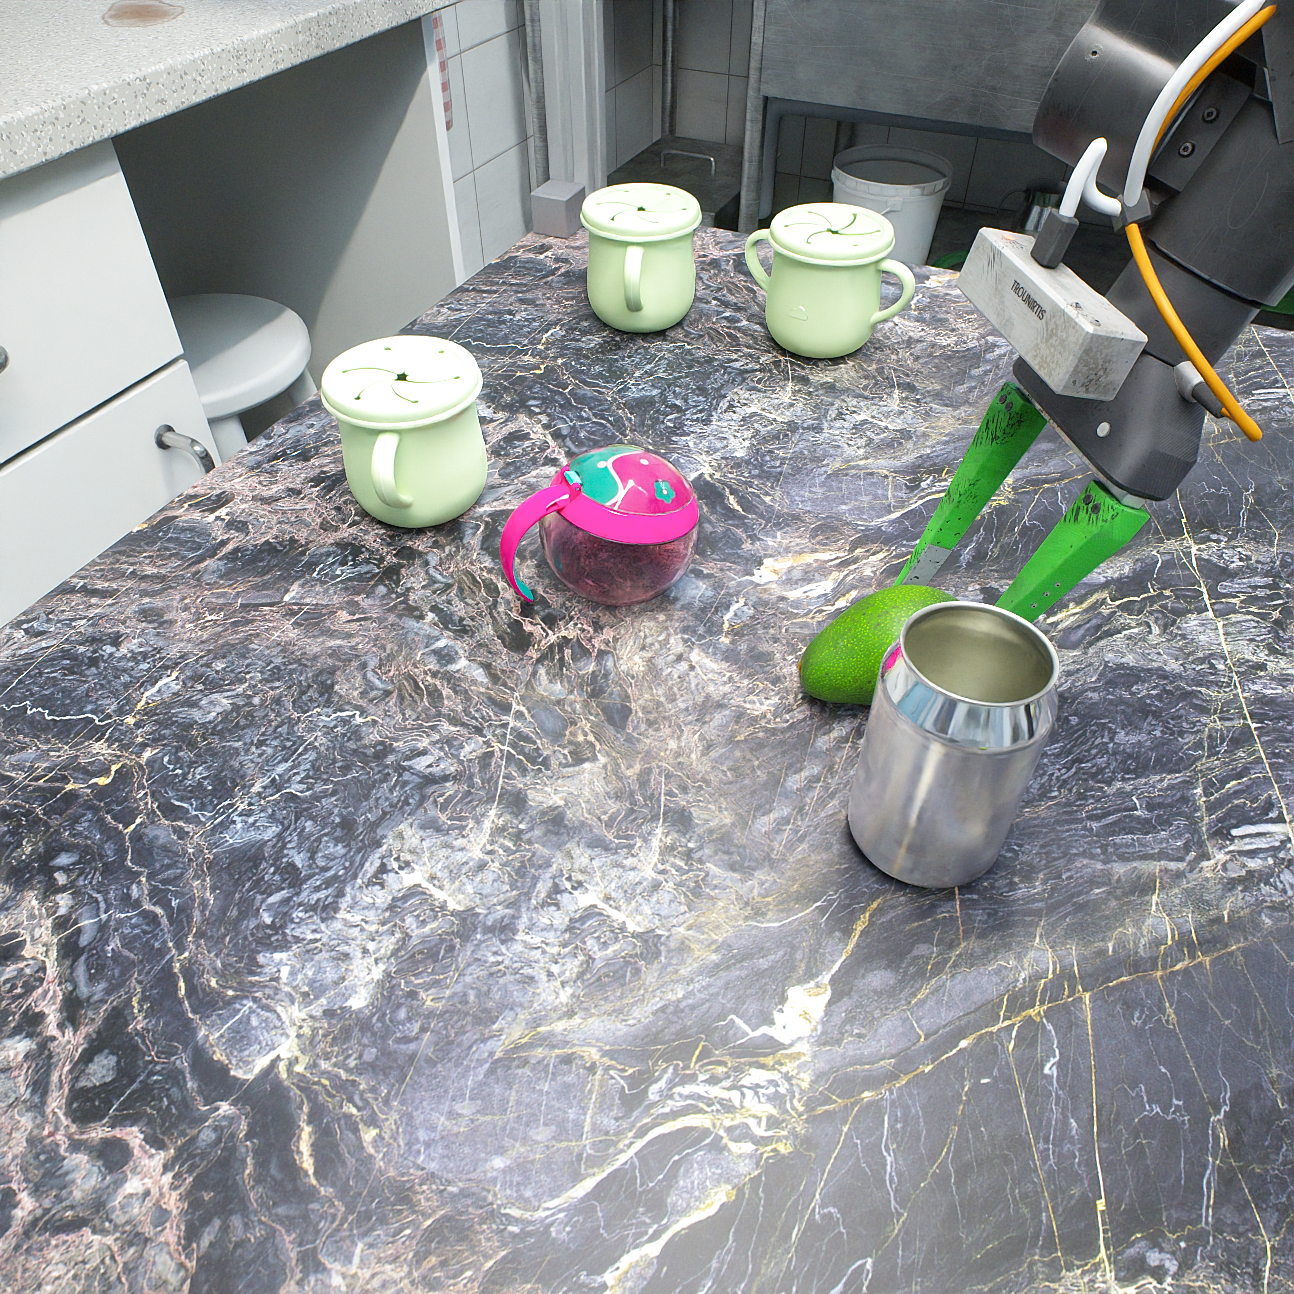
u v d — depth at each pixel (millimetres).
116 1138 357
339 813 458
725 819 456
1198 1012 390
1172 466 381
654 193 768
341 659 529
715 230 933
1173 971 403
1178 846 445
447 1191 344
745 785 470
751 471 653
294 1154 353
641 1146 355
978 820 388
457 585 572
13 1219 338
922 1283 325
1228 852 443
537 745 487
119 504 794
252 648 535
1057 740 489
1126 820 455
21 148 622
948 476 649
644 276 744
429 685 516
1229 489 639
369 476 575
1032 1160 352
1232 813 458
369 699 509
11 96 637
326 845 446
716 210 2045
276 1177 348
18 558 729
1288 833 450
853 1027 386
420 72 999
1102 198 367
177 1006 392
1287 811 459
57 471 736
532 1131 359
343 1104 365
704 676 520
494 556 591
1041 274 370
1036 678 396
